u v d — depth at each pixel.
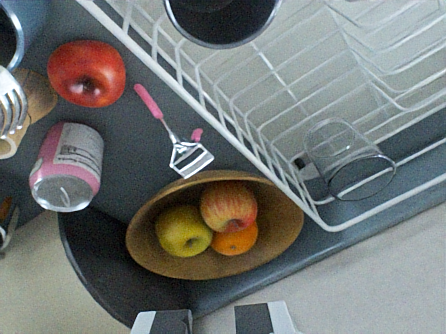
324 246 0.549
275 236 0.551
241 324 0.094
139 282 0.503
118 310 0.439
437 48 0.324
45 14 0.311
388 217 0.519
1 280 0.482
